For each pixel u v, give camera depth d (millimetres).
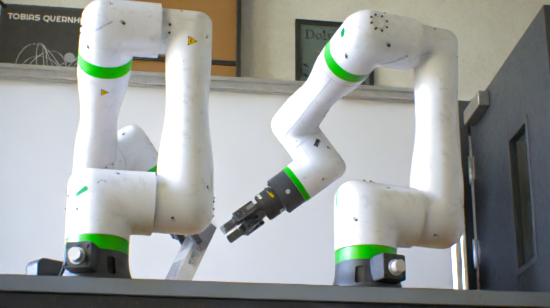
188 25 2530
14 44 4598
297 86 3860
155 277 3598
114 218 2336
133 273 3591
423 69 2613
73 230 2327
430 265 3762
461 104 4834
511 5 5051
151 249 3625
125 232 2354
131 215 2355
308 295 2319
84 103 2636
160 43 2528
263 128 3823
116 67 2551
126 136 2854
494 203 4384
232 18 4722
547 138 3768
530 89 3968
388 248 2415
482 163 4576
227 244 3672
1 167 3632
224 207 3711
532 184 3915
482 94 4501
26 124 3692
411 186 2564
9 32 4611
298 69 4752
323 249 3719
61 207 3622
